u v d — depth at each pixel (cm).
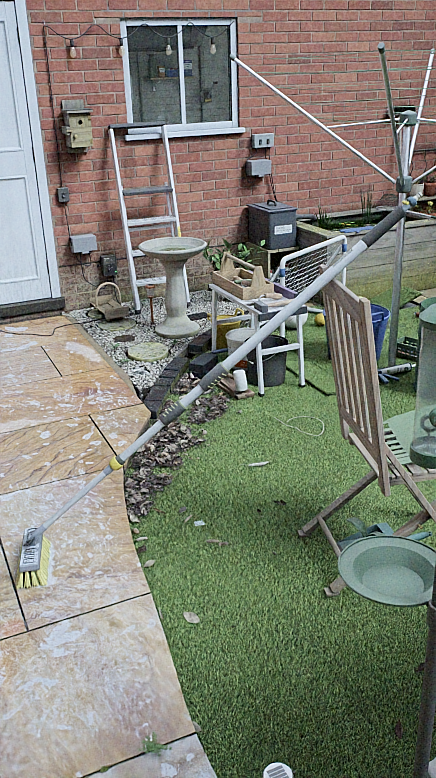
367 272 568.4
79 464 333.6
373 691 218.9
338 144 606.6
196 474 339.5
